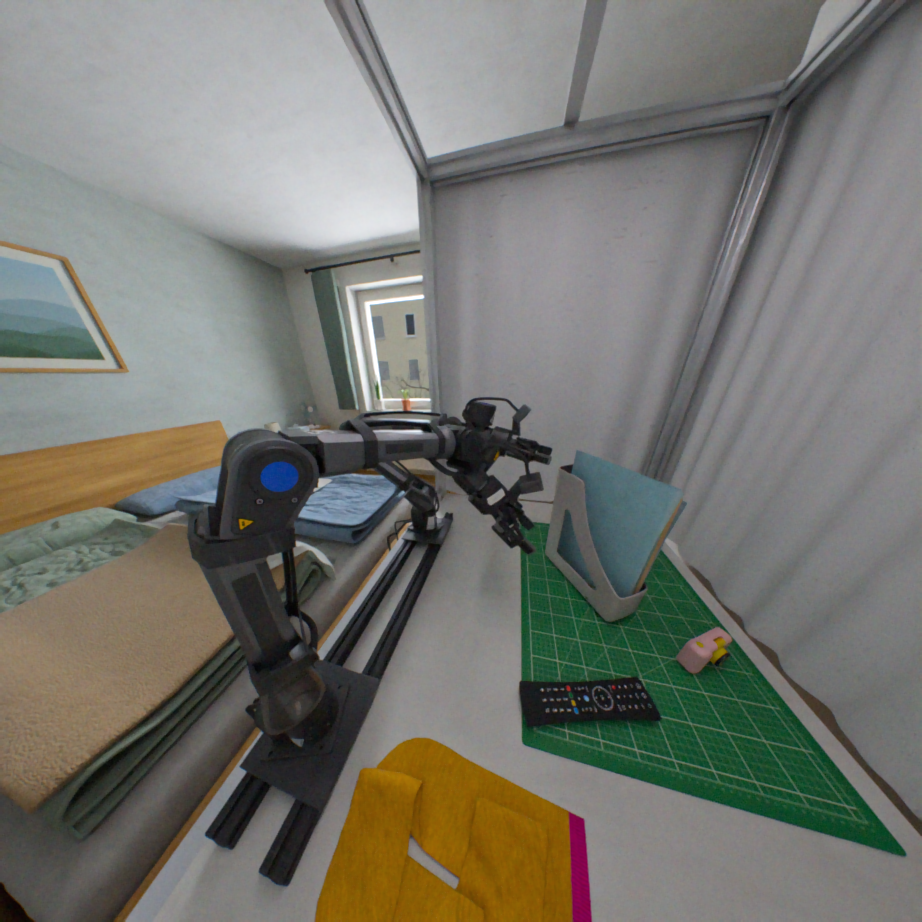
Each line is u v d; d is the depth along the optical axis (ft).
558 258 2.087
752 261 1.680
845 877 0.716
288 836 0.788
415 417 8.899
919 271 0.915
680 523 2.274
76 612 2.131
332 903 0.709
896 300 0.980
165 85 2.710
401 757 1.021
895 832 0.785
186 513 4.612
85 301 4.069
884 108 1.022
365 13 1.059
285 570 0.932
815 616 1.206
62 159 3.503
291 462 0.602
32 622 2.024
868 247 1.076
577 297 2.196
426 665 1.382
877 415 1.023
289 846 0.761
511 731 1.102
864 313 1.085
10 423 3.522
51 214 3.658
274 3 2.136
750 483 1.614
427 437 1.049
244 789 0.882
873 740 0.940
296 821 0.818
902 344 0.954
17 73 2.466
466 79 2.816
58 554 3.031
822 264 1.242
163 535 3.139
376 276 7.126
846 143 1.163
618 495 1.486
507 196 1.984
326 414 9.792
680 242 1.868
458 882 0.742
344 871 0.762
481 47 2.518
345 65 2.641
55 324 3.812
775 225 1.516
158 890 0.727
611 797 0.905
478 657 1.419
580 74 1.334
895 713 0.895
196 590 2.389
